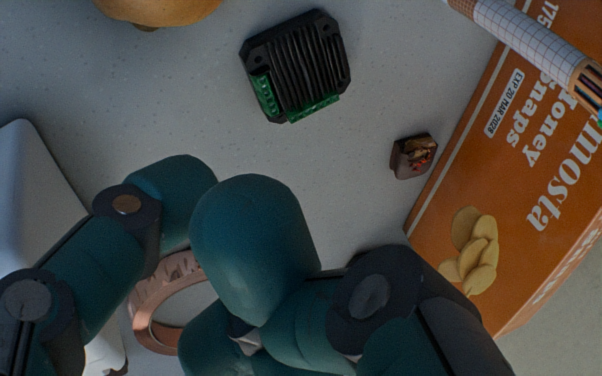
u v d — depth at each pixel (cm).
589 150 19.1
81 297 7.2
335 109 22.3
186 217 10.2
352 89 21.9
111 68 15.8
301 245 7.5
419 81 23.4
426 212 30.3
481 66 24.7
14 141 13.5
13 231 10.8
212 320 9.1
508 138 23.8
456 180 27.7
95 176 18.7
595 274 34.5
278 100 19.2
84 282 7.4
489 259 25.6
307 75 18.9
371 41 20.3
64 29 13.8
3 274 10.1
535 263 22.6
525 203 23.0
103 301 7.6
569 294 36.8
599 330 33.3
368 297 6.1
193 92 18.2
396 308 5.5
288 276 7.5
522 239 23.3
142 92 17.2
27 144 13.9
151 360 31.2
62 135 16.6
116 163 18.8
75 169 18.0
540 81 21.4
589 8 17.8
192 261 23.8
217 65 17.9
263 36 17.4
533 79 21.8
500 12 15.9
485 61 24.5
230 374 8.9
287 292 7.6
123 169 19.2
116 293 8.1
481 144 25.7
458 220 27.7
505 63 23.4
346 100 22.2
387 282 5.9
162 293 23.4
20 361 5.4
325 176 25.4
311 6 17.7
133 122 17.9
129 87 16.7
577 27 18.7
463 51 23.2
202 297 28.3
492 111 24.7
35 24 13.1
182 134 19.4
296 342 7.2
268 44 17.1
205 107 19.0
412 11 20.0
